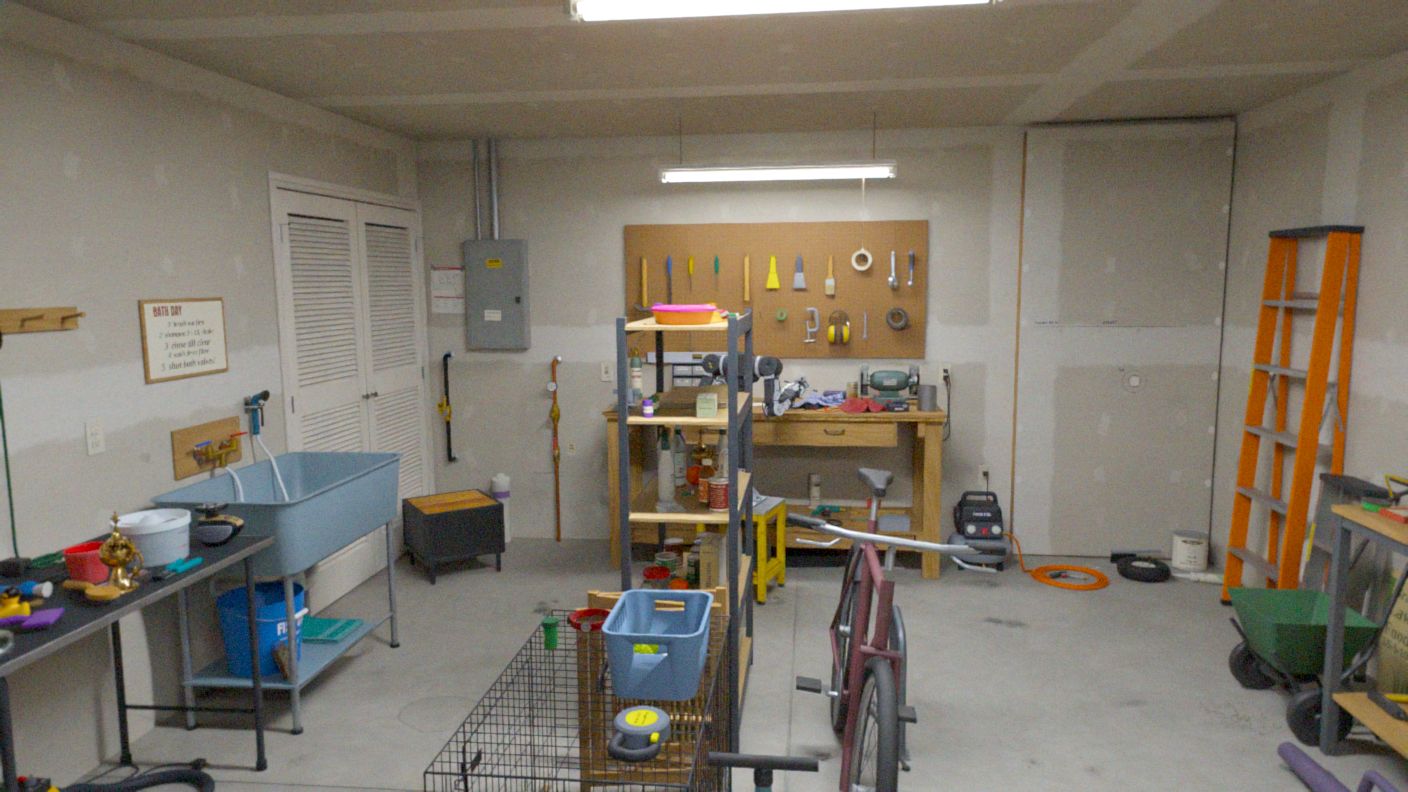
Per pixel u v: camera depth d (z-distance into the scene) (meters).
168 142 3.399
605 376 5.511
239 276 3.808
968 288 5.206
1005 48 3.354
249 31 3.061
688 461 5.525
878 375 5.017
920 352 5.257
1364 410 3.731
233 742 3.229
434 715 3.399
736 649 3.038
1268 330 4.278
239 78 3.768
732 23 2.979
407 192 5.355
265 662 3.322
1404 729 2.828
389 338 5.182
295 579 3.766
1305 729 3.140
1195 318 4.987
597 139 5.347
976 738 3.198
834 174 4.635
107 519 3.119
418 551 4.938
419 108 4.423
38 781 2.591
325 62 3.490
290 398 4.162
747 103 4.344
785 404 4.476
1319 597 3.466
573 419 5.577
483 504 4.995
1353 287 3.773
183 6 2.788
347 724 3.342
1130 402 5.081
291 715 3.419
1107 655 3.887
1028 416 5.155
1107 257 5.000
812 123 4.929
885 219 5.212
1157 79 3.937
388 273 5.146
